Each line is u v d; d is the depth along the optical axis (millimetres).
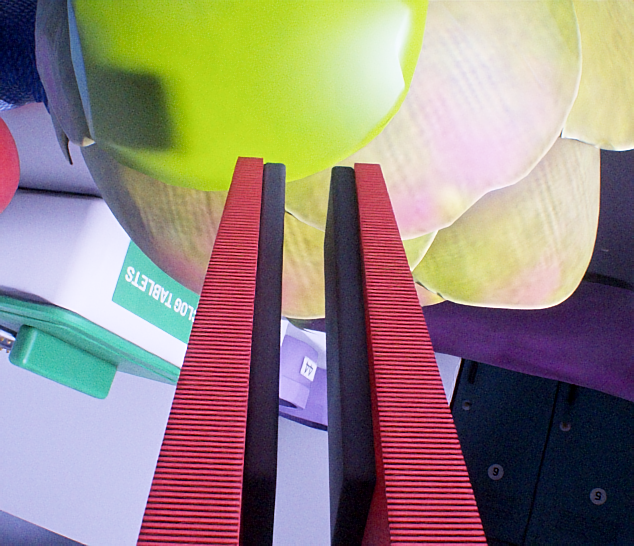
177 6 86
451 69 92
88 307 396
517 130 97
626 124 117
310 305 115
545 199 116
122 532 609
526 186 111
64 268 396
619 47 112
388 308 56
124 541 606
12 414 684
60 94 110
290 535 1221
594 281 328
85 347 449
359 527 51
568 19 97
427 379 51
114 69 91
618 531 2282
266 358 53
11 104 249
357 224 65
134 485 621
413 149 95
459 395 2591
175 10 86
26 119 339
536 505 2389
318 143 91
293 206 99
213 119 90
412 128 94
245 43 86
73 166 381
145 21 87
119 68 90
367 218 64
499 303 130
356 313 57
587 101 109
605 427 2405
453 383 1230
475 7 90
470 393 2582
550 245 124
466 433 2539
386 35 86
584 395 2461
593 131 112
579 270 139
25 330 430
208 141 92
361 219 64
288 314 119
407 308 56
